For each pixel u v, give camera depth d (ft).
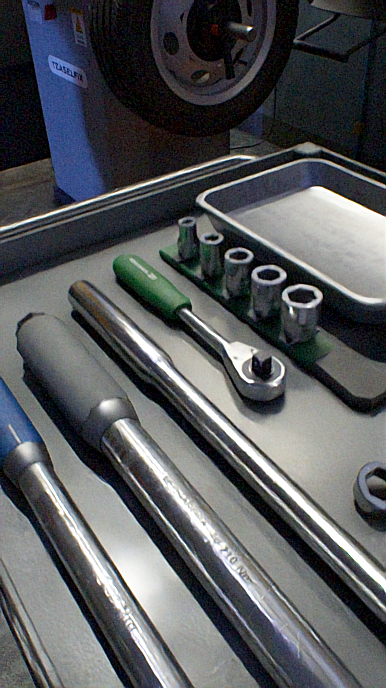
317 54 6.216
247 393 1.280
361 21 7.418
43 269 1.749
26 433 1.137
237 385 1.305
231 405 1.290
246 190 1.896
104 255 1.796
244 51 5.992
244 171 2.036
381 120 7.721
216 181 1.991
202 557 0.926
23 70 7.991
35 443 1.127
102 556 0.953
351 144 8.279
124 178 6.796
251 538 1.040
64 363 1.242
